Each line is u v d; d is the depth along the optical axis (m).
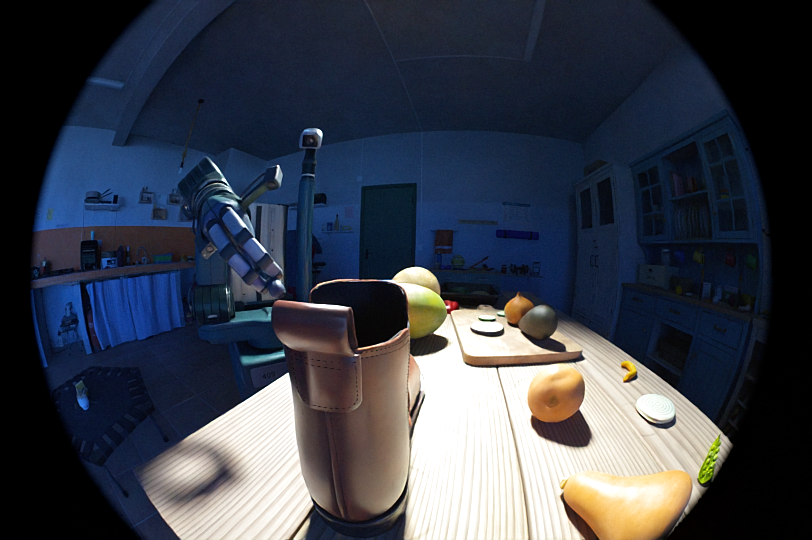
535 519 0.077
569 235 2.754
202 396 1.113
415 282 0.592
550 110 1.989
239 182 3.229
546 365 0.323
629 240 1.406
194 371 1.381
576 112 1.826
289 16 0.811
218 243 0.162
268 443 0.156
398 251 3.394
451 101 2.262
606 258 1.689
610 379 0.235
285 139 3.105
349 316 0.068
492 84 1.802
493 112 2.365
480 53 1.358
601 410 0.177
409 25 1.100
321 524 0.085
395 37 1.254
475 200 3.057
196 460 0.098
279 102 2.067
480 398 0.256
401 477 0.093
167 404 0.851
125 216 1.516
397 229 3.368
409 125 2.949
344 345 0.064
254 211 0.549
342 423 0.074
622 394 0.190
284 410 0.213
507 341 0.401
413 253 3.327
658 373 0.965
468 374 0.320
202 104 1.546
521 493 0.107
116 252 1.298
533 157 2.768
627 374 0.218
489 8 0.783
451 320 0.612
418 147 3.171
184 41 0.433
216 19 0.487
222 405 1.105
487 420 0.211
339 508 0.071
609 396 0.197
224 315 0.395
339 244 3.614
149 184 1.848
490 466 0.145
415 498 0.118
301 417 0.080
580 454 0.127
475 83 1.842
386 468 0.083
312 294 0.129
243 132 2.566
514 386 0.275
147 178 1.778
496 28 0.991
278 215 0.605
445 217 3.183
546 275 2.898
